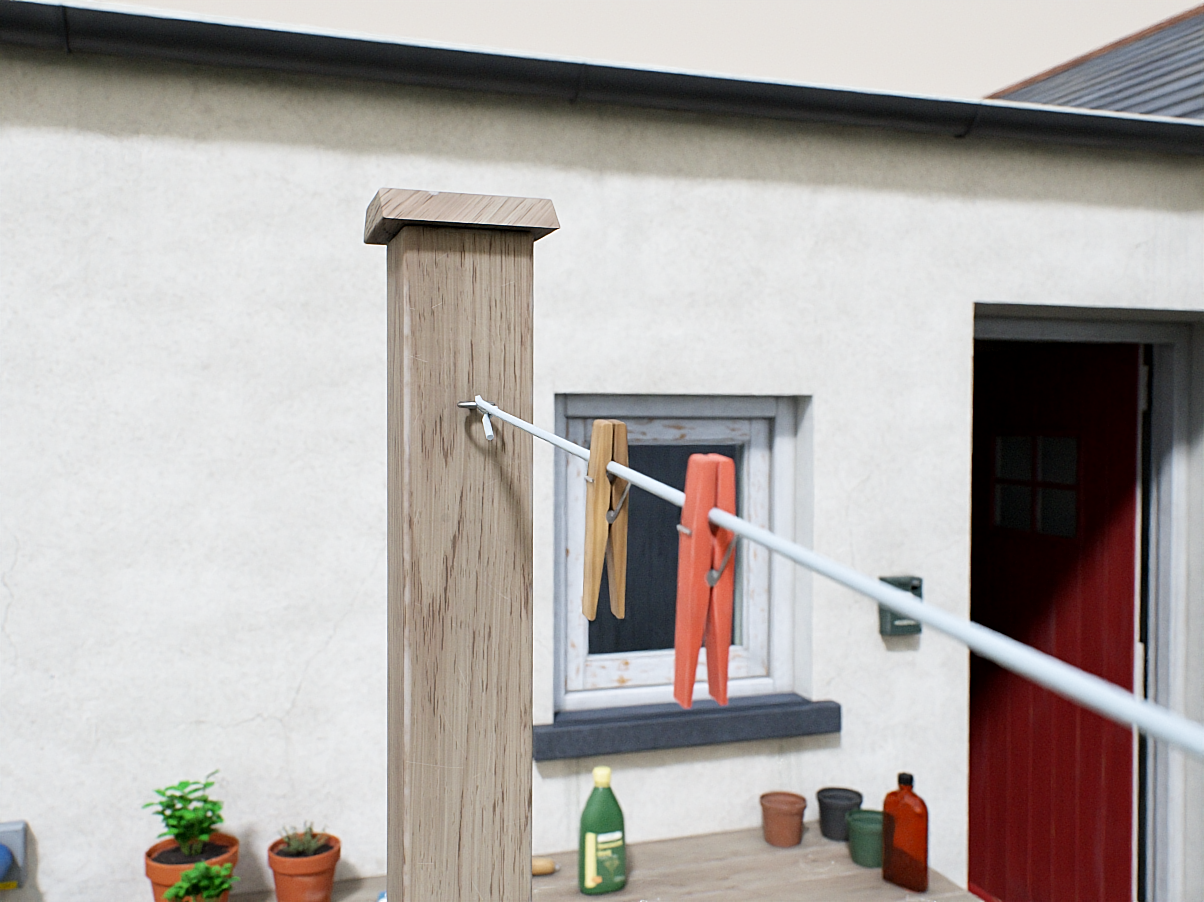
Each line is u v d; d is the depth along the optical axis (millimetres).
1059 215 2672
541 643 2298
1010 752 3812
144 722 2060
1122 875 3346
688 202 2374
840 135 2483
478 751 640
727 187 2398
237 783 2114
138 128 2032
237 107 2085
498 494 639
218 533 2091
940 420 2584
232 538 2099
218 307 2083
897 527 2555
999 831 3871
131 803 2058
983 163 2604
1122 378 3327
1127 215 2736
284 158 2109
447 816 635
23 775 2000
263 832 2134
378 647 2189
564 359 2295
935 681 2601
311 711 2153
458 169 2214
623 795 2363
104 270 2018
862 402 2520
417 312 622
